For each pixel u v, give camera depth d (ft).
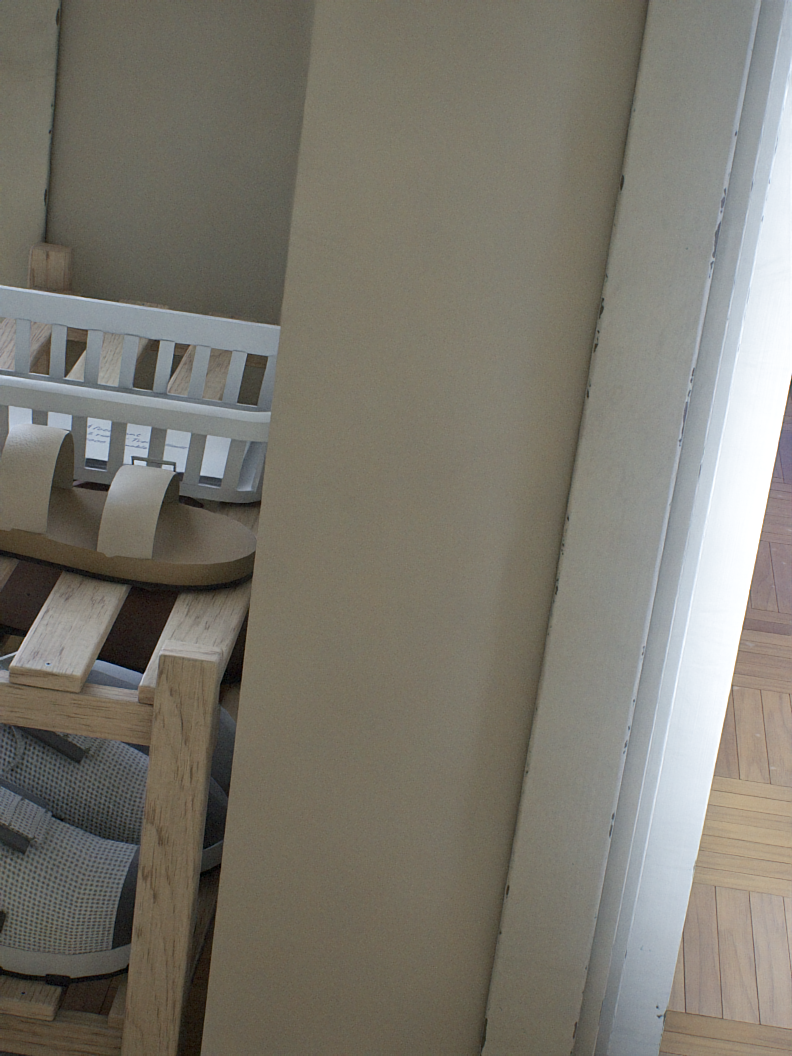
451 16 3.692
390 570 4.042
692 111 3.676
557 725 4.079
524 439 3.934
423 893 4.265
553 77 3.712
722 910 5.937
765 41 3.656
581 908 4.205
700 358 3.849
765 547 8.176
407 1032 4.375
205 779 4.257
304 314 3.890
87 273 6.484
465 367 3.898
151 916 4.368
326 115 3.766
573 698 4.058
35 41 6.227
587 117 3.730
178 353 6.276
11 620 5.821
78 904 4.577
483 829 4.207
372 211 3.816
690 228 3.743
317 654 4.111
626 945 4.433
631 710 4.058
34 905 4.558
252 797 4.225
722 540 4.385
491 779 4.169
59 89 6.305
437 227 3.816
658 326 3.806
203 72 6.253
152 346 6.276
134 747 5.266
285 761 4.193
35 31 6.217
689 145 3.695
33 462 4.663
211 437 5.330
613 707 4.057
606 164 3.754
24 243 6.431
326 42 3.724
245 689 4.149
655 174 3.717
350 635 4.093
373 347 3.900
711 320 3.825
